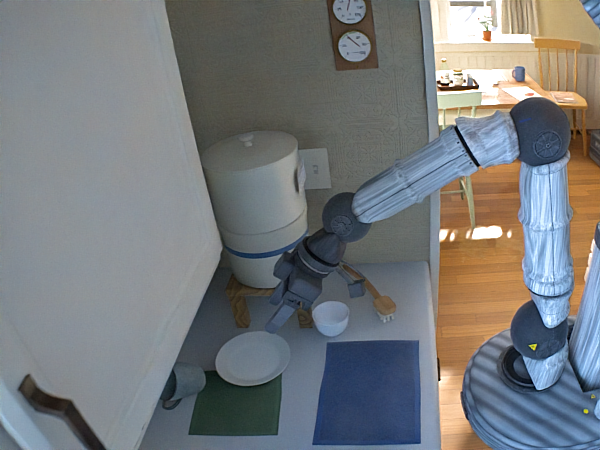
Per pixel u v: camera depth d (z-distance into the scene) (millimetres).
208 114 1241
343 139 1220
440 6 3814
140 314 442
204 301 1365
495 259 2732
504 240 2872
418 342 1100
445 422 1863
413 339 1120
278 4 1064
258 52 1134
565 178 620
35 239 303
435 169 647
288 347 1138
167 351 475
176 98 524
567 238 669
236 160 1028
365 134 1205
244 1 1071
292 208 1080
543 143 580
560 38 3735
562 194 626
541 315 751
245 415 1000
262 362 1127
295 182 1070
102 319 379
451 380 2053
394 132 1189
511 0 3623
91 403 347
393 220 1321
